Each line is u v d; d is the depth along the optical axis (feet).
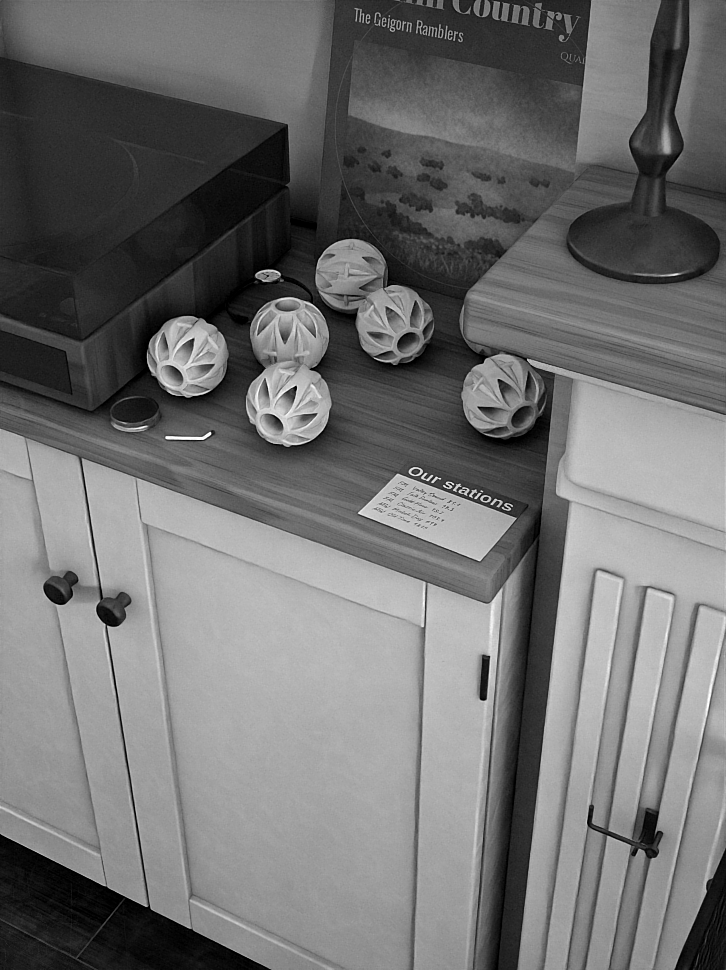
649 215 2.837
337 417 4.254
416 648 4.085
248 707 4.653
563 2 4.253
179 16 5.049
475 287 2.790
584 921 4.334
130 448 4.132
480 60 4.443
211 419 4.246
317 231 4.958
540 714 4.342
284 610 4.285
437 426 4.218
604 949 4.329
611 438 3.121
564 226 2.986
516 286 2.790
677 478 3.093
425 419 4.246
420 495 3.956
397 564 3.824
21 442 4.424
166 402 4.316
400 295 4.366
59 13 5.308
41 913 5.961
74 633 4.870
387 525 3.856
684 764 3.725
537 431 4.198
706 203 3.069
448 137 4.592
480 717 4.072
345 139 4.771
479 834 4.411
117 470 4.195
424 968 4.947
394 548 3.798
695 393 2.638
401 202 4.760
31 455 4.436
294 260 5.005
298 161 5.141
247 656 4.503
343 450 4.124
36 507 4.621
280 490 3.977
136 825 5.409
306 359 4.345
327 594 4.147
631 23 3.018
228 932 5.492
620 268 2.800
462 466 4.064
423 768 4.332
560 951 4.445
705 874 3.950
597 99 3.150
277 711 4.586
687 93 3.042
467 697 4.052
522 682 4.294
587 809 4.014
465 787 4.282
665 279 2.793
